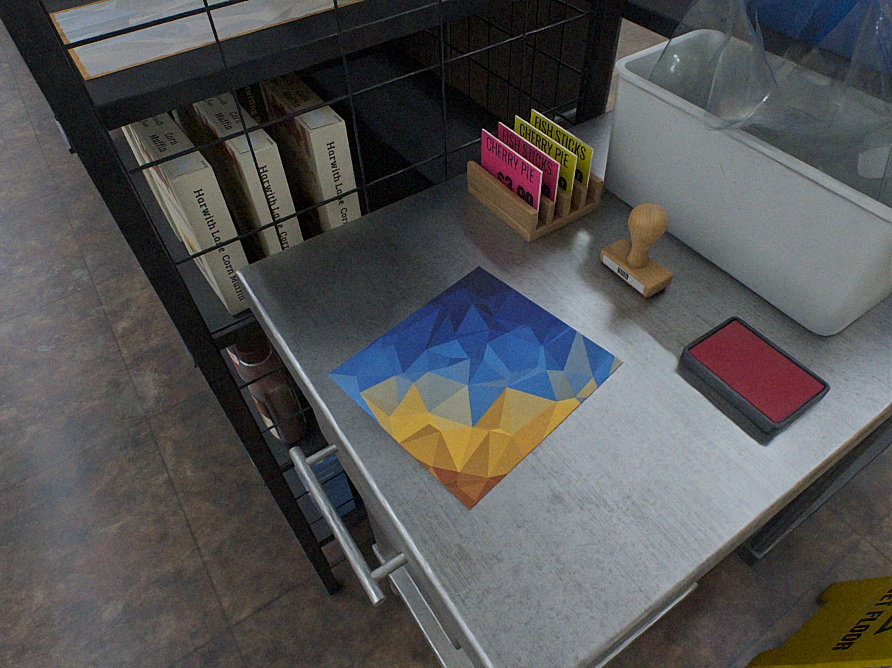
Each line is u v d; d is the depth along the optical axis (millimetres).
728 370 457
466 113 967
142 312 1811
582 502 405
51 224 2108
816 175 419
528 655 345
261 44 518
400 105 990
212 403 1585
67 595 1273
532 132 582
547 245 575
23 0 374
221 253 628
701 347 472
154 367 1671
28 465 1481
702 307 516
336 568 1292
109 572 1302
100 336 1754
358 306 531
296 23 544
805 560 1268
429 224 601
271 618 1230
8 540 1356
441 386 469
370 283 549
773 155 440
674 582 369
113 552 1331
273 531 1351
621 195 607
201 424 1543
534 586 370
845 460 794
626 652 1166
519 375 474
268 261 573
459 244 580
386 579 1274
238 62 498
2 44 3121
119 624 1231
